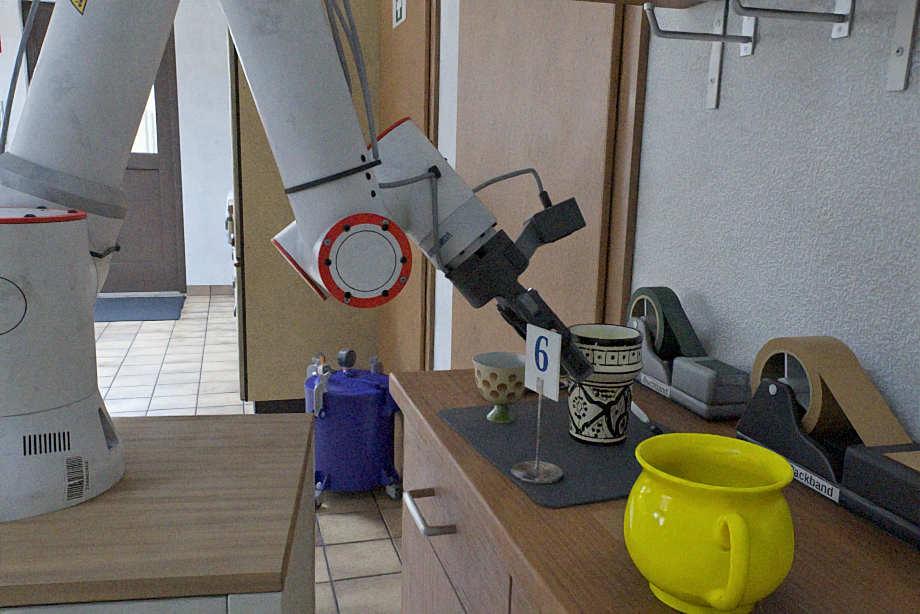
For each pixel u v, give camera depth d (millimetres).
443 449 802
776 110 895
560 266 1405
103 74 683
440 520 903
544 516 653
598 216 1254
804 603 537
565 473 736
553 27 1406
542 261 1485
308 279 744
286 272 3118
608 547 604
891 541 631
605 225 1250
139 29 691
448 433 842
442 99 2270
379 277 656
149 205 6221
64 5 678
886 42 748
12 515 567
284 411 3228
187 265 6250
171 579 499
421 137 777
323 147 627
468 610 802
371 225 645
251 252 3066
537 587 558
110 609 500
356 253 645
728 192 983
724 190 991
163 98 6093
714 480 581
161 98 6089
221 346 4690
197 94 6034
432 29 2293
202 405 3598
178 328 5133
